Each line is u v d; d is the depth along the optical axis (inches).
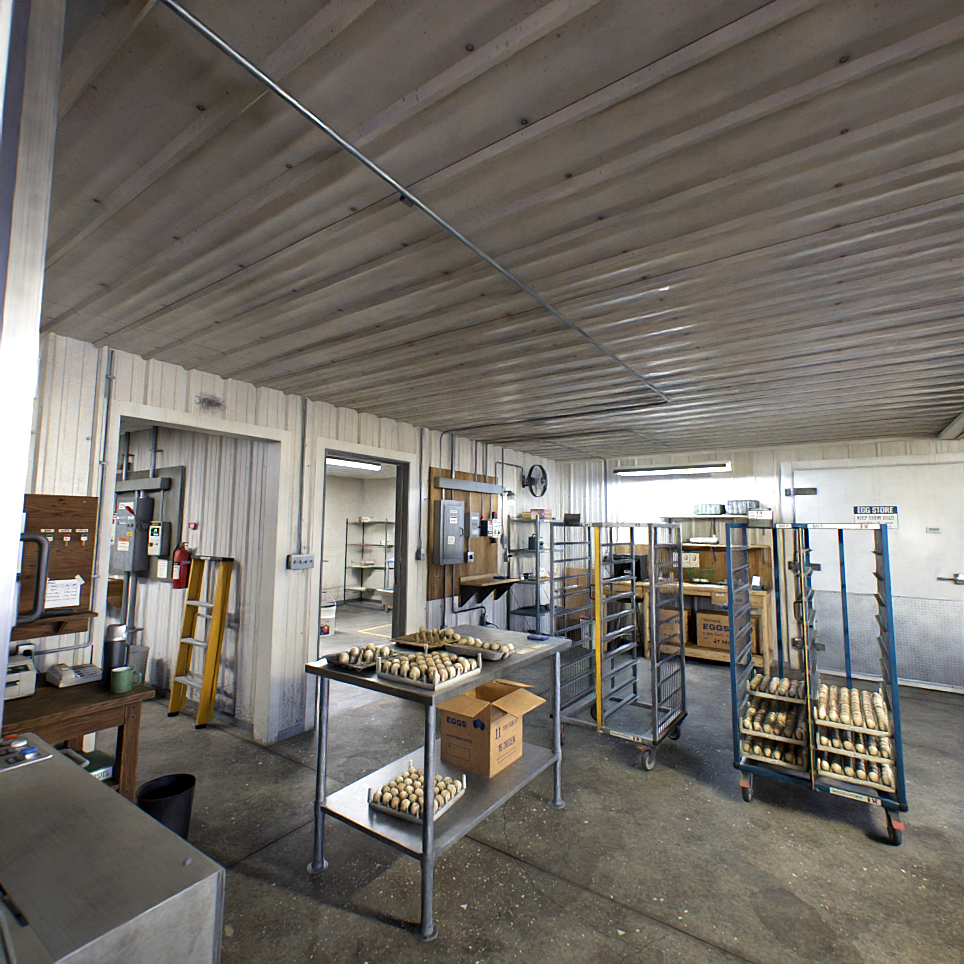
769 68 42.41
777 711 120.88
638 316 91.37
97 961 21.87
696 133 48.75
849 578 205.97
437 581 195.03
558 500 284.75
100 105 46.88
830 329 94.89
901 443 204.24
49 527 100.01
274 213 62.43
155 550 178.23
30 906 23.60
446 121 48.02
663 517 242.64
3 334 23.04
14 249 23.49
